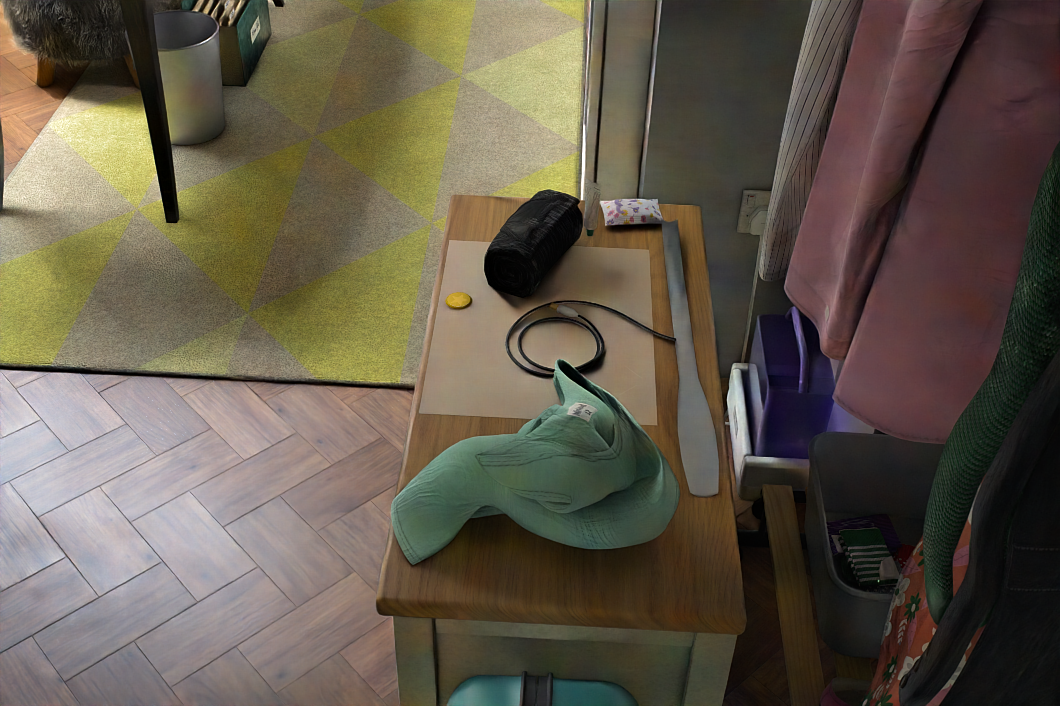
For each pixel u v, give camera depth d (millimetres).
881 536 1816
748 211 2134
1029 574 763
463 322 1621
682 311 1650
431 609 1262
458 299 1652
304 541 2046
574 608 1259
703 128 2043
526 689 1206
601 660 1347
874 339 1011
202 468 2172
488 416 1480
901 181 916
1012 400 738
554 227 1677
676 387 1531
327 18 3610
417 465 1413
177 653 1866
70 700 1797
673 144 2065
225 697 1808
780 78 1976
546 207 1693
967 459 778
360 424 2270
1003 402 744
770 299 2270
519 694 1200
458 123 3145
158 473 2159
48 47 3119
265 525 2071
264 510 2098
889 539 1826
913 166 916
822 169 1020
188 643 1880
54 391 2319
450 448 1344
